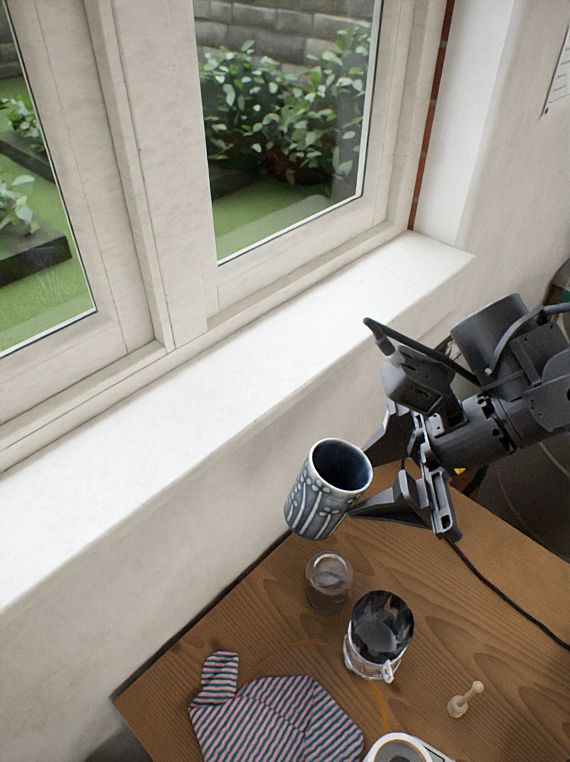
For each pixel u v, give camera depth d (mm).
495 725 621
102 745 720
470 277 898
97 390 531
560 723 621
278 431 642
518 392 380
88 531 440
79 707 613
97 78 399
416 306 706
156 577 595
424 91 699
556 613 723
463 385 1255
